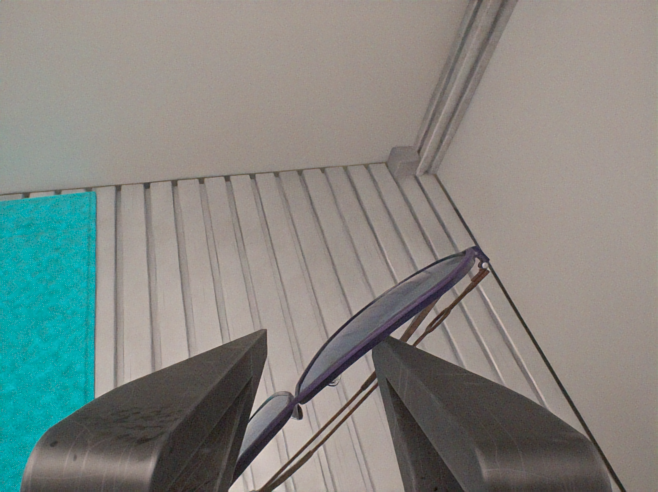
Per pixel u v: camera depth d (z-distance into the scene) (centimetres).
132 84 51.6
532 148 53.2
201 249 58.0
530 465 6.6
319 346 52.0
